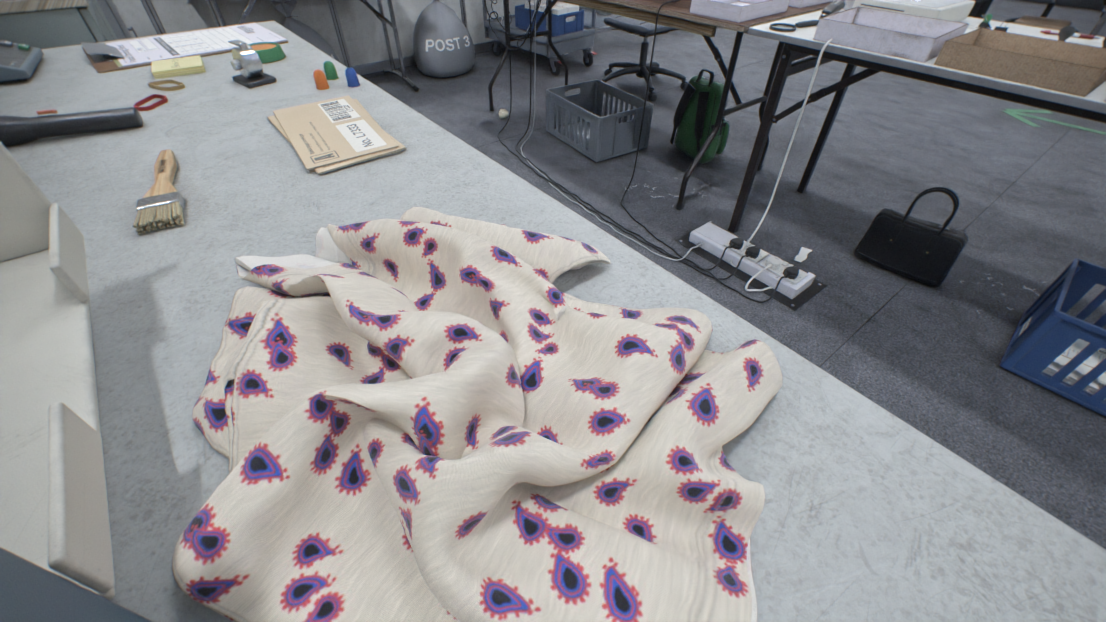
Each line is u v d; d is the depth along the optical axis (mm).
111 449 279
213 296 382
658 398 264
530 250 372
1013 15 5360
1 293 305
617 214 2065
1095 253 1870
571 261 376
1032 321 1435
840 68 3748
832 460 277
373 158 568
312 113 664
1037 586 228
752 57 3970
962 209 2119
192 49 923
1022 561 236
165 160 544
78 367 259
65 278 285
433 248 357
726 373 273
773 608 220
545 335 322
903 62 1210
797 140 2680
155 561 233
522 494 242
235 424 263
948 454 280
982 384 1373
